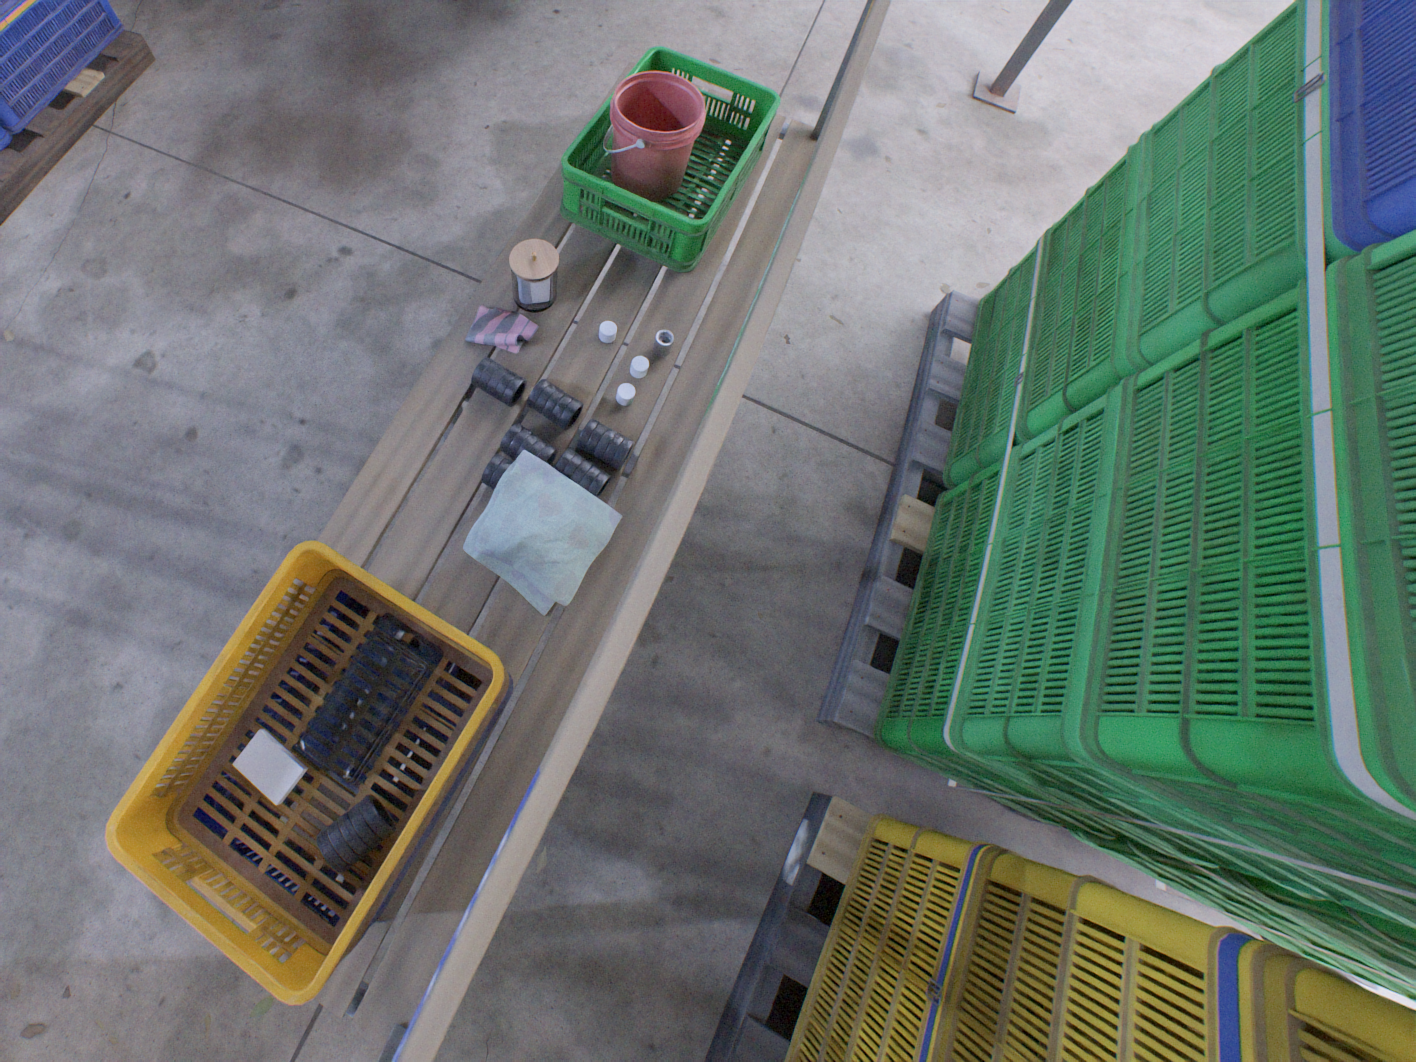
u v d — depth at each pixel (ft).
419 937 2.881
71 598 5.250
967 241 6.523
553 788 1.380
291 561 2.661
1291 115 2.860
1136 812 2.840
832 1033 3.344
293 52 7.947
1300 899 2.860
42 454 5.798
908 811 4.460
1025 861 2.762
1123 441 3.051
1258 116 3.047
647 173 4.270
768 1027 3.963
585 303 6.287
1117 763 2.427
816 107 7.333
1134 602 2.578
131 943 4.229
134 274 6.602
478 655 2.588
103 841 4.495
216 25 8.273
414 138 7.226
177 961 4.183
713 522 5.412
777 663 4.941
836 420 5.744
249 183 7.046
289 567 2.657
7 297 6.553
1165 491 2.660
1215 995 1.910
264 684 2.890
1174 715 2.179
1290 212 2.630
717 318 4.208
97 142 7.449
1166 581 2.465
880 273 6.370
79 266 6.679
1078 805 3.241
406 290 6.399
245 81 7.759
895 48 7.783
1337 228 2.385
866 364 5.962
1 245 6.854
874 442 5.650
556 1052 3.943
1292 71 2.978
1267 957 1.857
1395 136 2.375
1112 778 2.565
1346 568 1.880
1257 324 2.542
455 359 4.133
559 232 4.509
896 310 6.192
